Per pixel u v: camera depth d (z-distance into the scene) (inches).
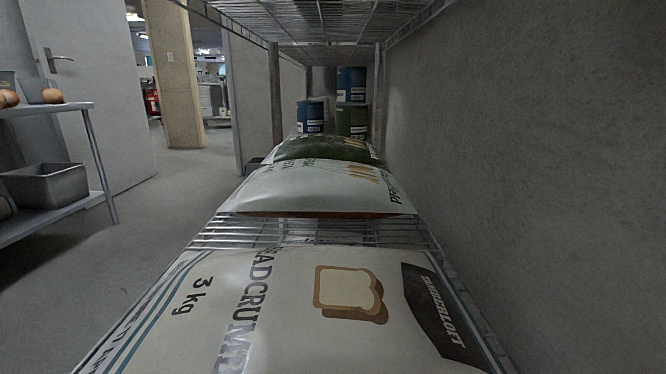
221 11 24.12
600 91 8.42
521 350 11.97
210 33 326.97
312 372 7.91
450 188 19.86
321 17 24.99
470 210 16.87
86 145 77.82
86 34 76.77
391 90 41.09
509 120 13.07
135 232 66.89
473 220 16.49
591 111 8.74
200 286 11.65
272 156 35.50
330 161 27.26
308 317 9.68
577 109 9.28
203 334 9.20
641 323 7.14
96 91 80.83
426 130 25.20
